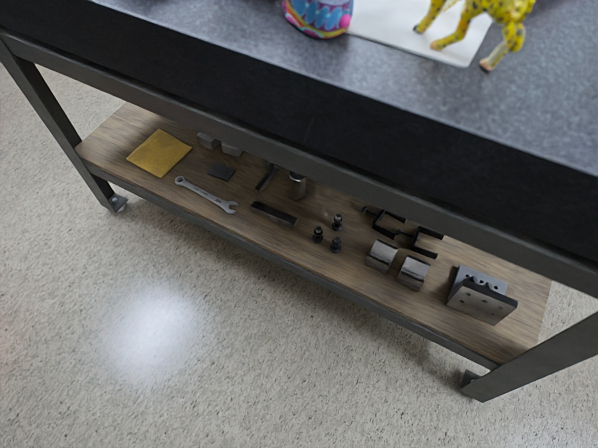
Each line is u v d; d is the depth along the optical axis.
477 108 0.562
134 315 1.420
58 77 2.106
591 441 1.204
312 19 0.619
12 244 1.577
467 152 0.569
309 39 0.650
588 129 0.540
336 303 1.438
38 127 1.914
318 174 0.773
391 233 1.163
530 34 0.652
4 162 1.800
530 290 1.092
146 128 1.426
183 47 0.692
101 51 0.821
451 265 1.133
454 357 1.336
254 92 0.690
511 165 0.550
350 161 0.704
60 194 1.703
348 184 0.751
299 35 0.655
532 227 0.615
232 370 1.319
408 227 1.200
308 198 1.259
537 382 1.293
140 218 1.636
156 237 1.588
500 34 0.652
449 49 0.626
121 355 1.347
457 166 0.597
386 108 0.580
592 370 1.311
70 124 1.337
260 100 0.698
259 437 1.216
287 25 0.670
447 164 0.603
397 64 0.614
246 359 1.337
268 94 0.677
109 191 1.631
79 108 1.980
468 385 1.181
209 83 0.731
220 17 0.684
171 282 1.486
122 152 1.367
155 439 1.215
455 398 1.270
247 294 1.458
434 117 0.554
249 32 0.661
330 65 0.614
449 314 1.058
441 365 1.323
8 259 1.542
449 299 1.048
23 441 1.215
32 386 1.298
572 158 0.513
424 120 0.563
